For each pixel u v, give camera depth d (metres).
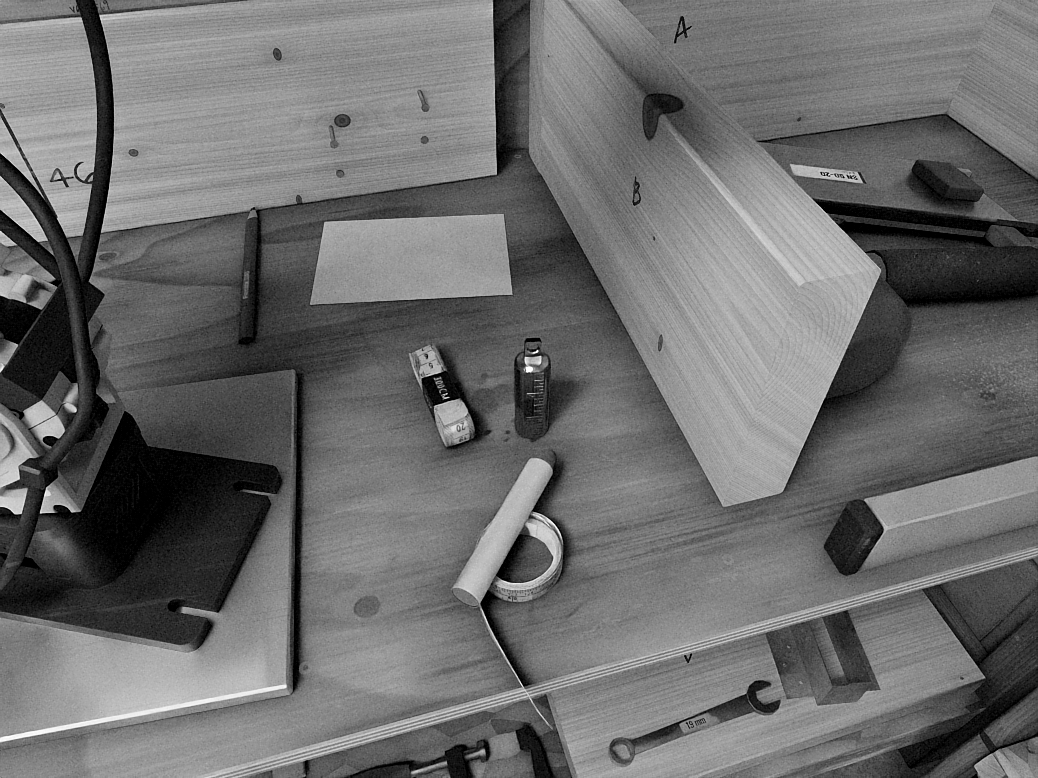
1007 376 0.592
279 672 0.416
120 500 0.437
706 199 0.443
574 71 0.628
